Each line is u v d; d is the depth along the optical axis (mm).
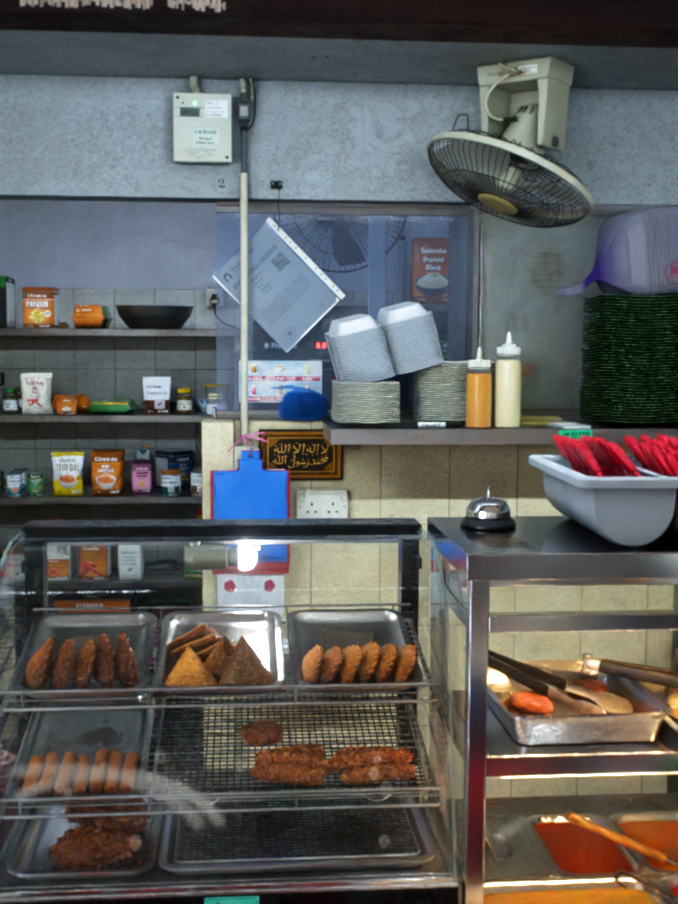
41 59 2996
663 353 3095
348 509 3366
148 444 5932
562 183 3326
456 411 3156
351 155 3268
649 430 3089
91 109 3196
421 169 3288
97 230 5807
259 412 3387
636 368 3092
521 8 1312
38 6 1267
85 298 5834
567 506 1744
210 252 5864
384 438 3031
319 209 3343
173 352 5897
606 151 3328
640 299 3080
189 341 5899
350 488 3360
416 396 3226
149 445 5933
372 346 3082
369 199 3284
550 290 3375
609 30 1331
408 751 1744
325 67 3067
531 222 3117
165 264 5851
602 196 3339
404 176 3286
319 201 3318
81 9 1272
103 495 5457
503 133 3120
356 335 3073
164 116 3214
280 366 3390
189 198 3264
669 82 3222
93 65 3059
